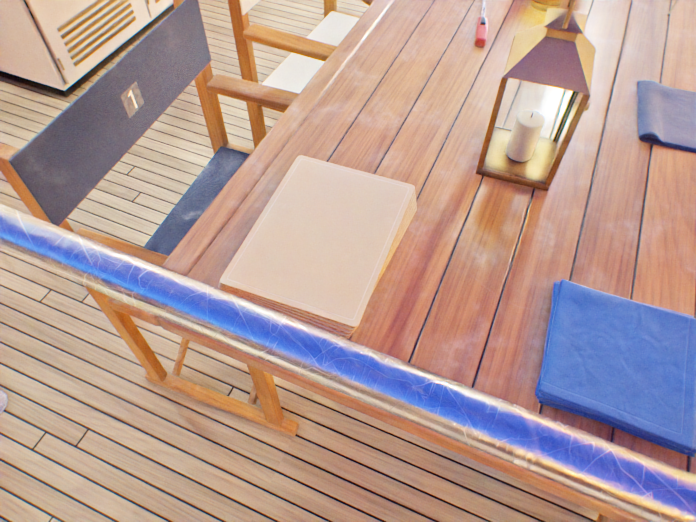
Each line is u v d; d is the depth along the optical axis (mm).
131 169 2000
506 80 784
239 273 767
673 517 213
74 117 881
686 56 1171
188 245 841
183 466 1356
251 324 258
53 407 1445
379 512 1295
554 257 834
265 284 756
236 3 1324
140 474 1343
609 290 798
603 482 219
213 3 2732
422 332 753
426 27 1233
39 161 839
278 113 2205
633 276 816
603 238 858
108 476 1340
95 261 280
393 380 241
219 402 1427
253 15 2665
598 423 676
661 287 802
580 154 978
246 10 1345
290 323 260
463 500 1313
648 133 986
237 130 2139
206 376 1503
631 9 1290
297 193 862
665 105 1059
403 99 1071
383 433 1411
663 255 839
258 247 795
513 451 228
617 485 218
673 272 819
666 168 957
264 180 930
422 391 238
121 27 2306
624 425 654
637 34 1223
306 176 886
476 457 663
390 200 855
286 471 1351
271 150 975
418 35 1212
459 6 1291
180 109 2215
